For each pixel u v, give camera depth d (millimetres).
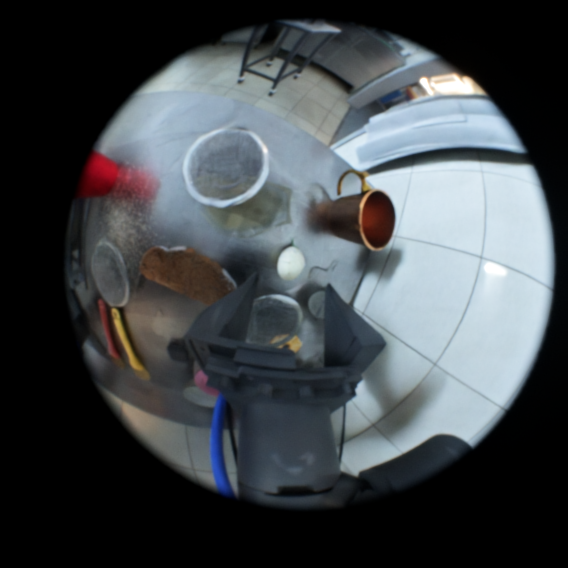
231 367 51
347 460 133
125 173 63
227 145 141
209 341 53
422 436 76
